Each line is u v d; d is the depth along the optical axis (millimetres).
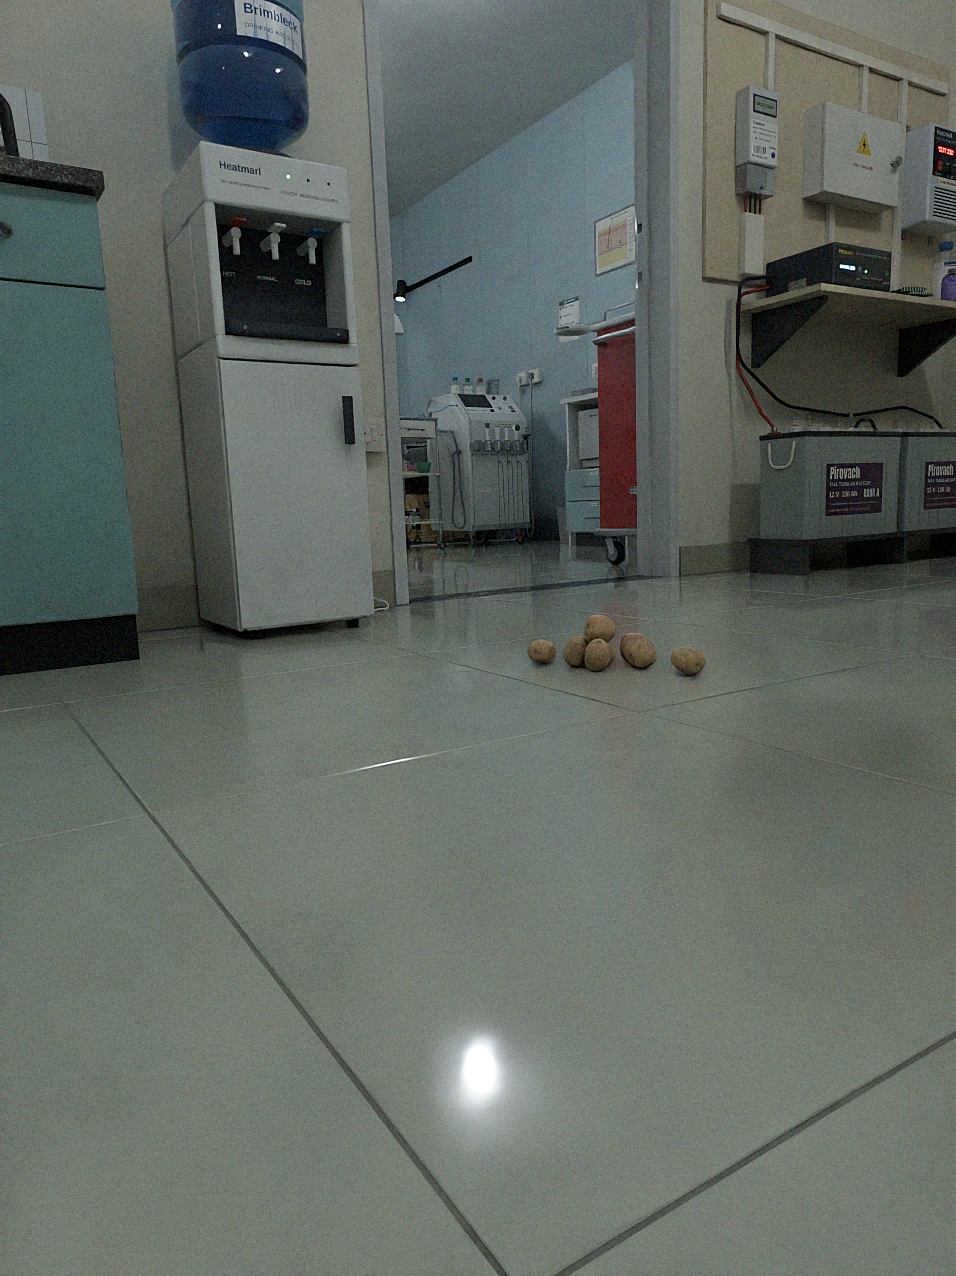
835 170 3052
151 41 1975
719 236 2918
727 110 2877
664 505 2966
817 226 3163
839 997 476
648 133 2843
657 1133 380
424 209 7051
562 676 1364
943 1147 368
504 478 5634
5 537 1500
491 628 1920
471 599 2519
